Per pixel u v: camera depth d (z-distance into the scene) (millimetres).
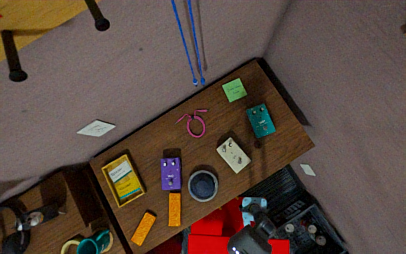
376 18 399
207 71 721
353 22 447
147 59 460
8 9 209
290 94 885
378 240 875
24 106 373
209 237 893
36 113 409
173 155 801
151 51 442
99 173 810
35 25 239
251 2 485
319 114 766
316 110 770
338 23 482
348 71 533
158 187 786
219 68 759
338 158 812
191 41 495
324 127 783
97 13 208
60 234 700
